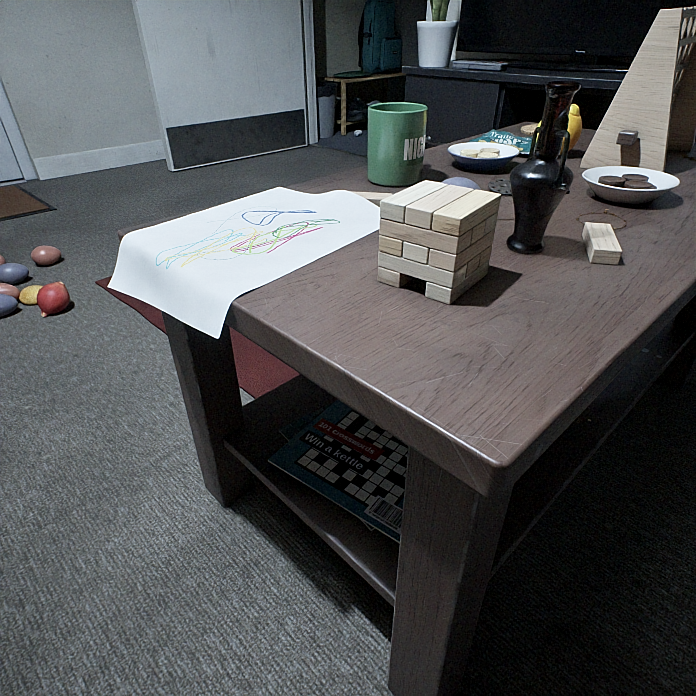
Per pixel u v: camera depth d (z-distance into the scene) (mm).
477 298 423
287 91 2632
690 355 965
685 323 949
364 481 624
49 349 1147
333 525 585
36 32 2092
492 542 399
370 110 660
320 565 694
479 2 1681
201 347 614
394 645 509
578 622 631
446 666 464
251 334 418
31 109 2178
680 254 494
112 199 2064
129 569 693
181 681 579
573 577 680
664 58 650
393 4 3120
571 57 1577
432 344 365
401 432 318
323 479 627
